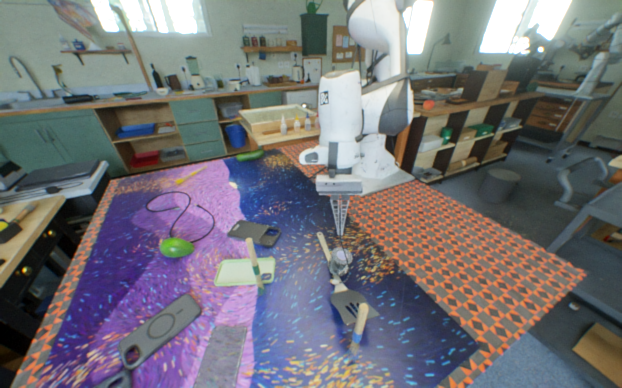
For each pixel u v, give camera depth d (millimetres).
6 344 751
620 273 990
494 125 2515
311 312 510
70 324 495
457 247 671
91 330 483
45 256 939
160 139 3156
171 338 465
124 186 988
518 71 2323
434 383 401
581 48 3163
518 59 2339
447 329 477
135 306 527
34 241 856
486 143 2636
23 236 842
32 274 856
